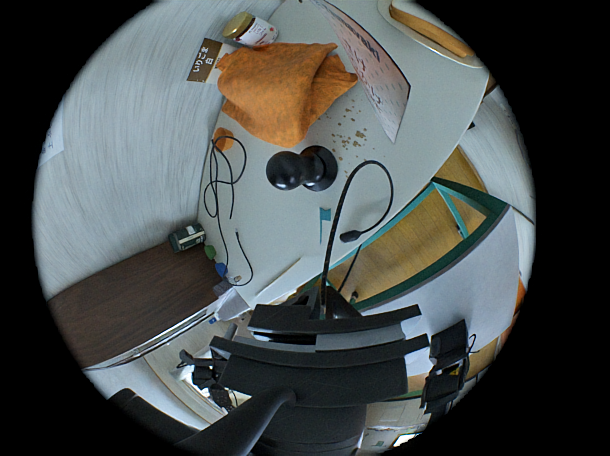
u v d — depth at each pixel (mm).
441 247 655
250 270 420
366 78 62
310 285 988
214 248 537
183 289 446
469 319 101
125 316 251
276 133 201
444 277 156
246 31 126
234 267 481
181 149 321
